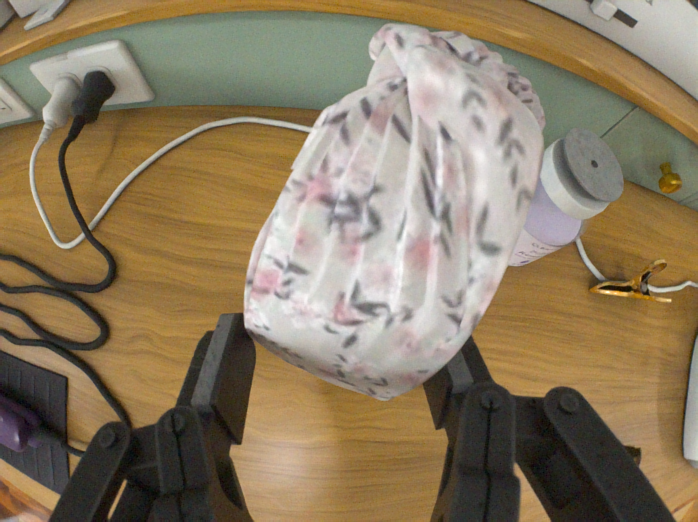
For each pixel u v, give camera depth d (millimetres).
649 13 109
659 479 170
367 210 58
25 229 197
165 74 194
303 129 226
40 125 225
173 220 207
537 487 59
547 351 199
